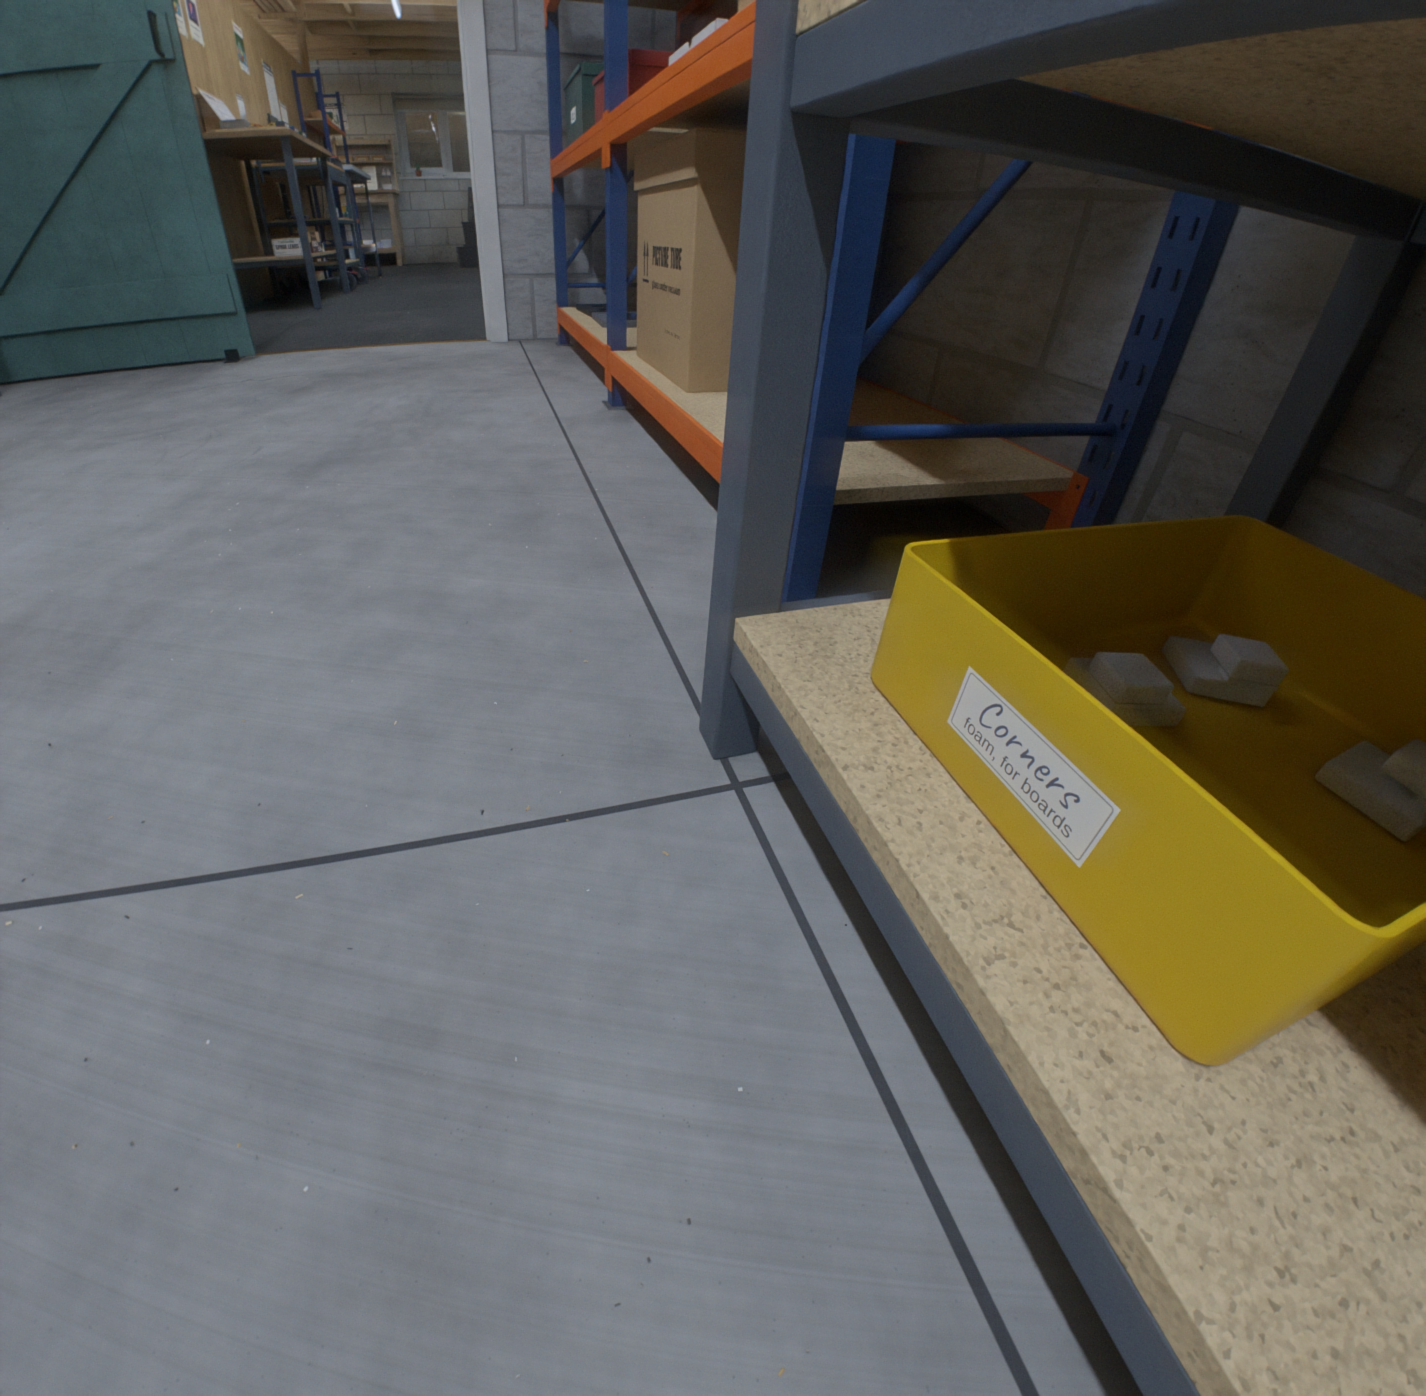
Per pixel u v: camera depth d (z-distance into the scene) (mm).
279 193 4446
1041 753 243
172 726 519
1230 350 570
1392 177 324
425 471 1061
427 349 2118
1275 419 504
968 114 279
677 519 906
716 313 963
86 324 1807
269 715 535
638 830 447
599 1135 289
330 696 560
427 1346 219
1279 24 104
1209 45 192
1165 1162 168
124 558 783
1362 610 327
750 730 496
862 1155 282
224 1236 243
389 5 5364
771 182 280
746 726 492
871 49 201
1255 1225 152
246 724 525
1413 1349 121
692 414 909
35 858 399
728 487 392
